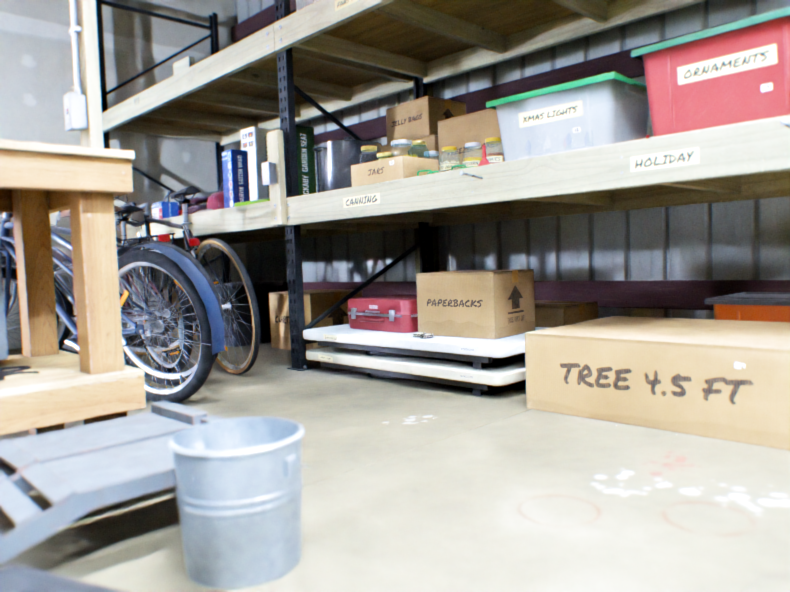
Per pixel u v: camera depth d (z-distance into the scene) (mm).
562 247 3568
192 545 1087
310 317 3827
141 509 1445
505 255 3847
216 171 5705
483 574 1090
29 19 4631
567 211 3220
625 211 3305
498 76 3795
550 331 2250
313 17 2927
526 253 3749
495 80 3835
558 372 2157
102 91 4882
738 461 1608
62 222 4813
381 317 2984
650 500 1382
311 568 1136
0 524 1383
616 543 1185
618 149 1932
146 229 3743
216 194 4322
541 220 3652
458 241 4100
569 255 3541
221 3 5713
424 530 1277
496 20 3182
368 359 2870
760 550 1131
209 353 2406
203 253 3226
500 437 1912
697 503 1354
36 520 1045
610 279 3376
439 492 1482
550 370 2178
